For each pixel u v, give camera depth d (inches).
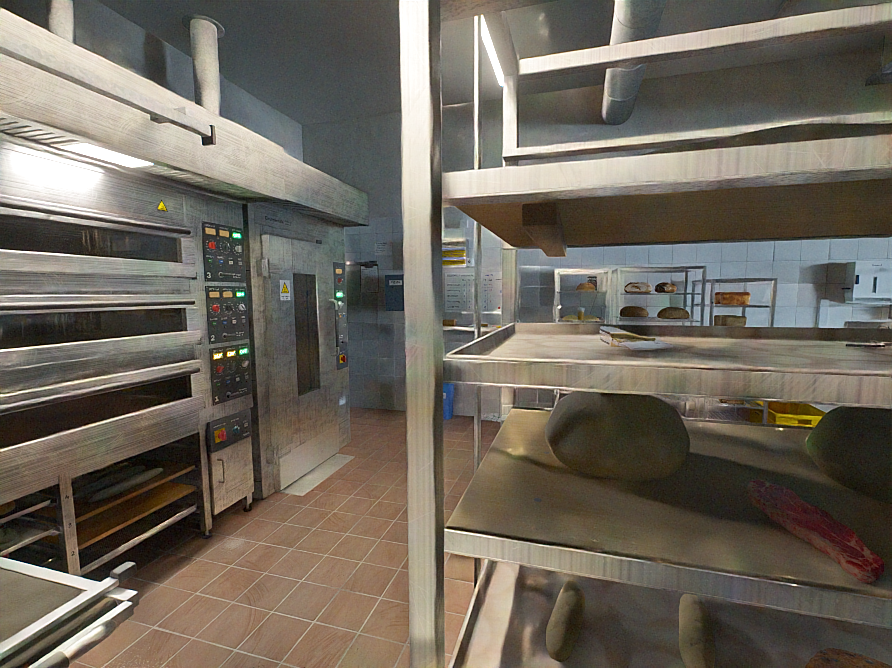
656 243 25.67
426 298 12.68
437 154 12.64
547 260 170.28
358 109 178.52
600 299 166.17
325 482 121.36
